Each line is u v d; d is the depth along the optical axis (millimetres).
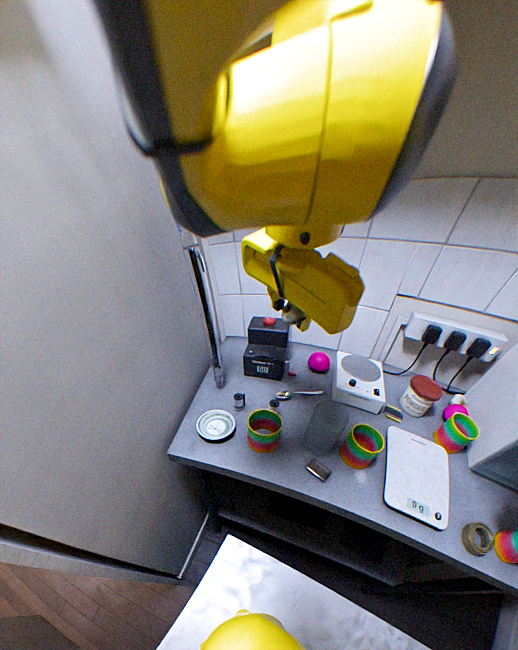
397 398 323
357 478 347
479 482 201
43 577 1719
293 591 465
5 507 267
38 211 106
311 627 423
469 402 205
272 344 425
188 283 360
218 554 566
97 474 398
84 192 117
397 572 606
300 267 135
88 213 140
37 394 241
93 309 238
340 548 747
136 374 372
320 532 801
